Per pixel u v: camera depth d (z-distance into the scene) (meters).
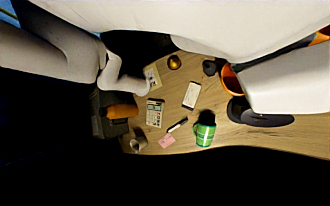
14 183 2.304
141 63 1.783
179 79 0.501
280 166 0.954
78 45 0.218
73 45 0.214
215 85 0.419
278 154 0.951
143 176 1.715
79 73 0.227
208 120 0.431
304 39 0.143
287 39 0.119
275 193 0.982
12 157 1.860
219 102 0.409
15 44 0.179
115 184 2.093
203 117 0.443
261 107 0.139
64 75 0.215
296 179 0.938
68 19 0.071
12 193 2.297
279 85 0.117
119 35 2.212
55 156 2.056
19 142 1.898
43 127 2.042
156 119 0.533
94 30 0.066
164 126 0.531
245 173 1.036
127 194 1.893
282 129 0.324
